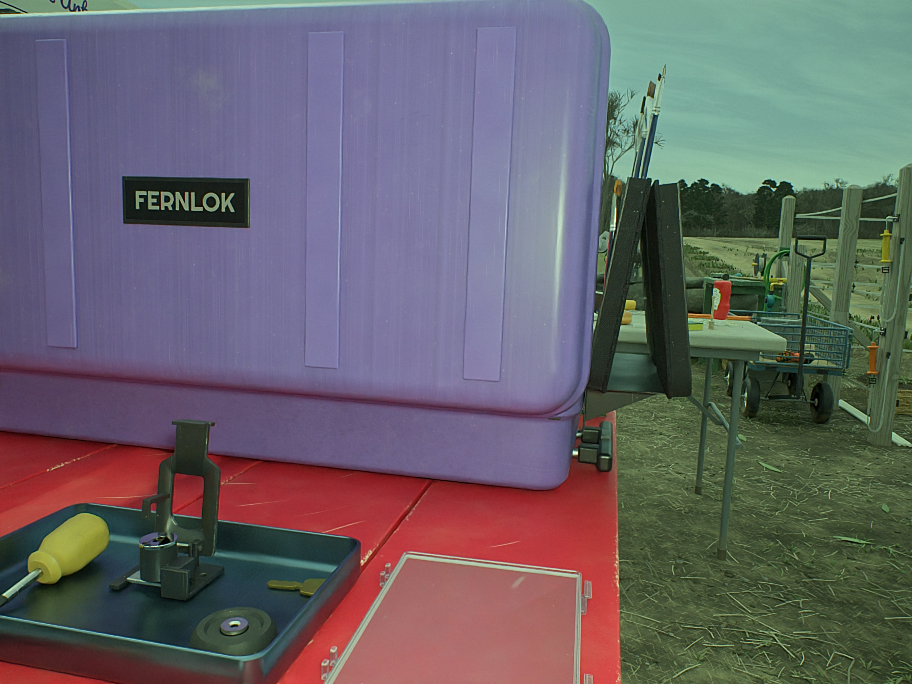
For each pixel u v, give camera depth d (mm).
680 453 3445
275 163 581
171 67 591
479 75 534
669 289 585
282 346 600
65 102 613
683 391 599
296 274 589
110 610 418
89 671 353
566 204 536
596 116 552
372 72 555
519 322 554
